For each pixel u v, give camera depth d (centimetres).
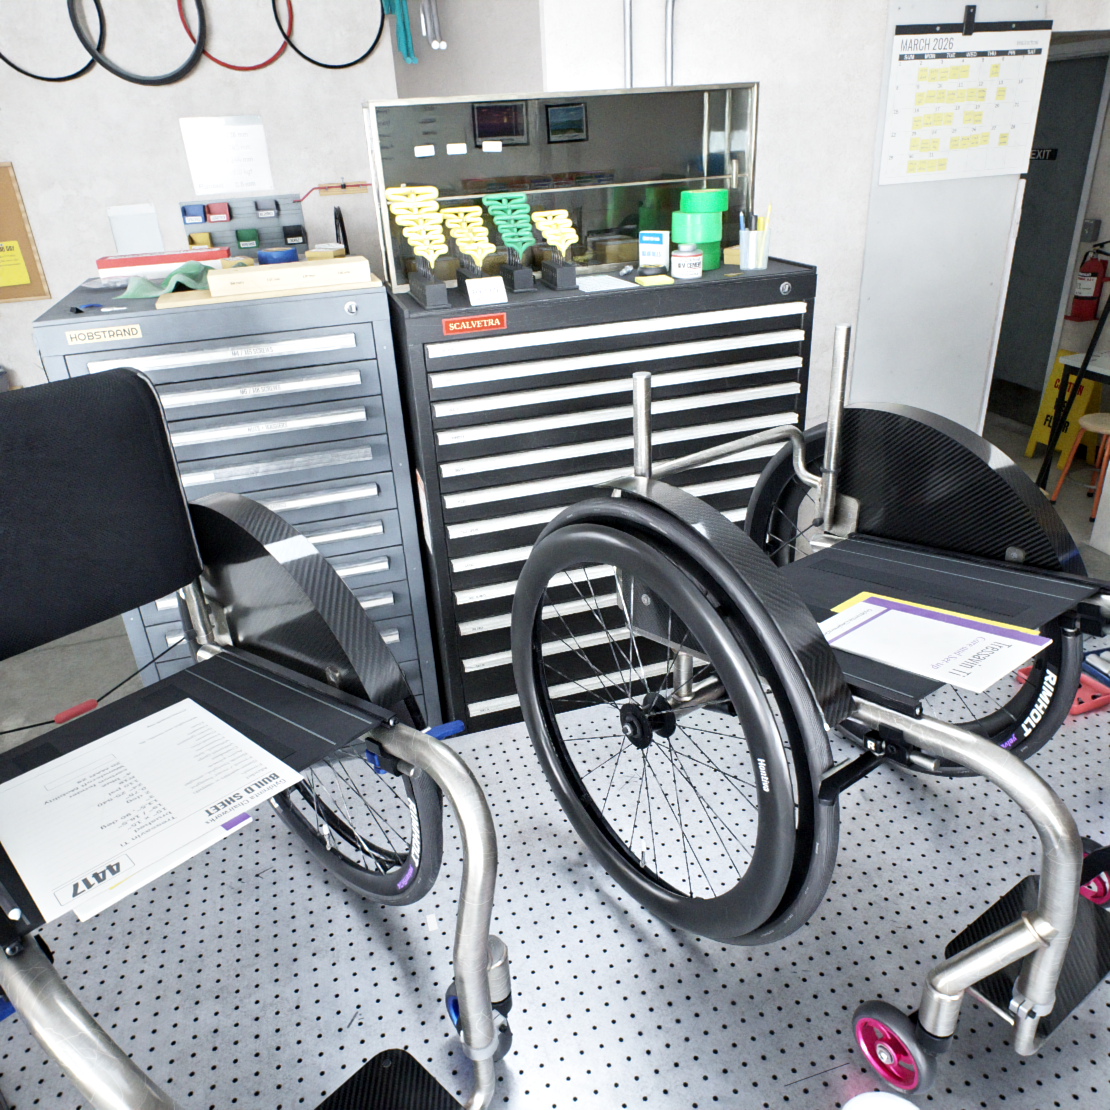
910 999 107.7
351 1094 90.4
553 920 121.4
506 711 250.0
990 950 84.5
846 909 120.4
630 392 220.7
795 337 224.9
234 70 437.3
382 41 454.9
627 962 114.7
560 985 112.1
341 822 133.1
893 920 118.4
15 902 67.9
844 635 99.2
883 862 127.6
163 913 126.2
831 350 292.4
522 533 228.1
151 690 103.2
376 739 86.7
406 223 201.8
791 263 230.5
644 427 104.9
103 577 98.0
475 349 201.8
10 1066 106.2
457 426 212.5
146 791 80.3
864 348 294.4
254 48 440.1
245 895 128.4
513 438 216.6
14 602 92.0
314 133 463.0
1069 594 101.6
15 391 90.0
